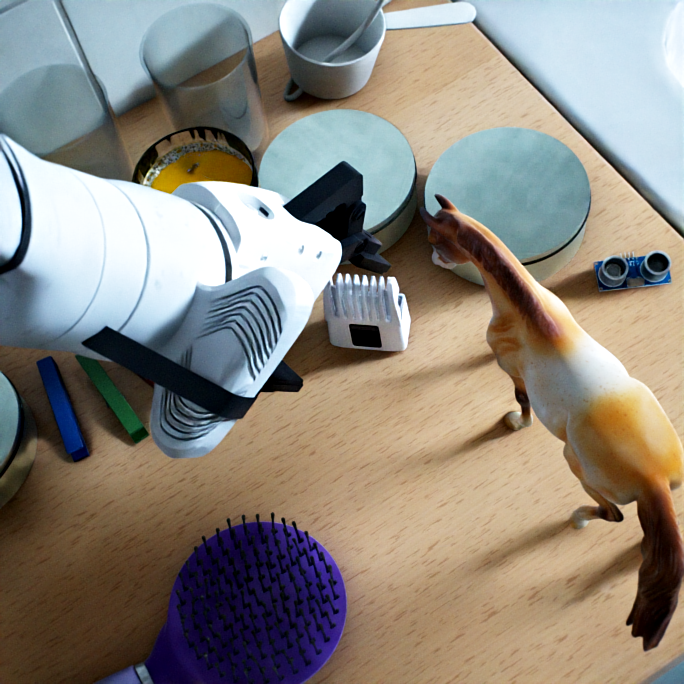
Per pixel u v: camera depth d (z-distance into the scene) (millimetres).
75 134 829
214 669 604
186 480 689
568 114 790
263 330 444
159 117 830
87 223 402
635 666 608
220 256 477
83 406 722
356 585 646
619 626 619
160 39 806
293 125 769
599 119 783
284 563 634
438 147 788
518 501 658
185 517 678
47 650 649
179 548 669
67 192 399
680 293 711
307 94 824
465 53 825
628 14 824
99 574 667
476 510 659
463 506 661
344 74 784
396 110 808
